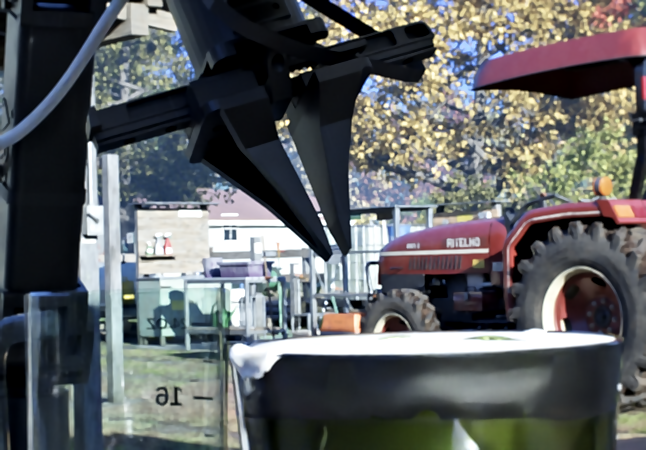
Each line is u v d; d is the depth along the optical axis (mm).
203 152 679
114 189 10813
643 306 8858
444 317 11050
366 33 720
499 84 10517
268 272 16705
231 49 646
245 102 638
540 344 309
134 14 5838
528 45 30917
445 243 10897
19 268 991
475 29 29635
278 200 673
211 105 635
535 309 9513
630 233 9130
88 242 6152
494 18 28530
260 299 19639
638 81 9245
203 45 663
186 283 17266
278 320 21944
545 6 30629
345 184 658
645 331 8849
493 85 10478
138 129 651
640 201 9288
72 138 975
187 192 40037
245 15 656
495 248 10510
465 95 28970
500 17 27639
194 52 669
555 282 9412
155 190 41757
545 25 28555
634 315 8904
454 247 10823
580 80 10949
